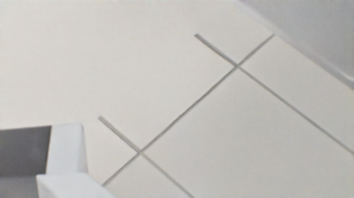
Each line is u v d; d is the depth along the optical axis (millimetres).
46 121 694
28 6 756
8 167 145
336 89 679
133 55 719
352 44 685
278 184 642
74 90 707
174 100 687
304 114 670
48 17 748
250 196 639
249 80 690
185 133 671
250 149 659
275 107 675
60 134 153
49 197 140
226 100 683
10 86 714
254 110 676
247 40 710
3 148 150
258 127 668
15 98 708
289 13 706
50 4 755
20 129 155
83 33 735
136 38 728
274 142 660
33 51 730
